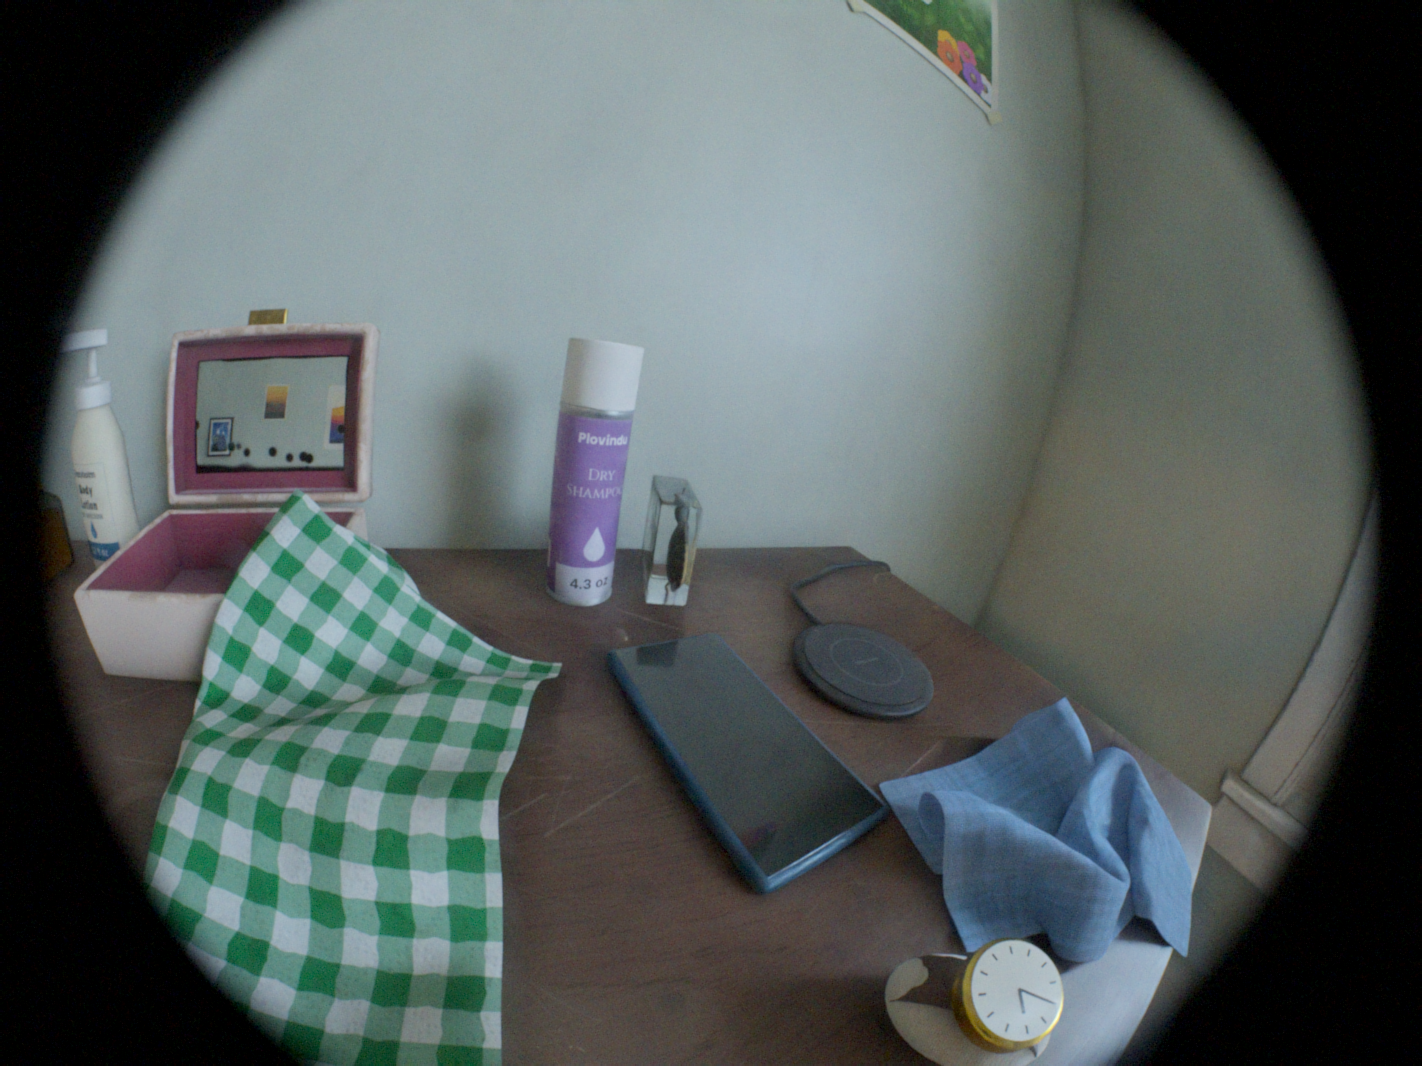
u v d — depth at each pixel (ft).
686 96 0.882
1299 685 0.767
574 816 0.484
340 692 0.476
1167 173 1.158
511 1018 0.229
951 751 0.697
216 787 0.229
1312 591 0.789
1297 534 0.886
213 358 0.562
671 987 0.299
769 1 0.785
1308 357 0.725
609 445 0.849
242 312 0.632
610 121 0.849
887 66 1.013
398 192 0.717
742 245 1.141
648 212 1.001
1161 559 1.613
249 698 0.376
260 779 0.266
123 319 0.408
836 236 1.242
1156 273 1.445
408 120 0.638
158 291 0.457
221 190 0.458
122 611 0.290
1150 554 1.674
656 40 0.768
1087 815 0.430
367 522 0.993
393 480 0.991
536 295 0.980
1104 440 1.919
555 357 1.065
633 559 1.231
